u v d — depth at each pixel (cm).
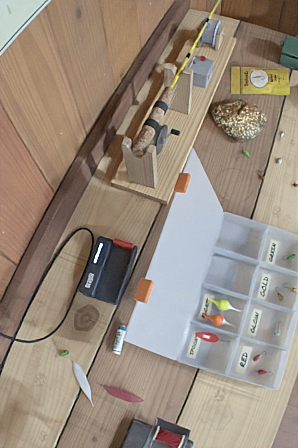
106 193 70.3
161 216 67.9
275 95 78.2
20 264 58.2
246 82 78.2
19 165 49.3
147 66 78.2
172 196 69.3
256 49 84.5
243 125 70.9
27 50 40.6
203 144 73.6
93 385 56.8
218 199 68.6
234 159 71.8
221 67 80.0
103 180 71.4
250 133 71.3
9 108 42.2
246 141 73.4
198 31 79.0
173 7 82.4
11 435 53.5
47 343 59.8
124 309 61.6
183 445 38.9
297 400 126.0
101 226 67.7
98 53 58.6
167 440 38.6
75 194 66.7
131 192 69.7
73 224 68.1
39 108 48.7
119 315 61.2
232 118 71.5
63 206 63.4
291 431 121.4
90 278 61.4
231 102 75.4
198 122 73.8
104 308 61.8
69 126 59.4
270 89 76.5
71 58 51.2
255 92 77.2
